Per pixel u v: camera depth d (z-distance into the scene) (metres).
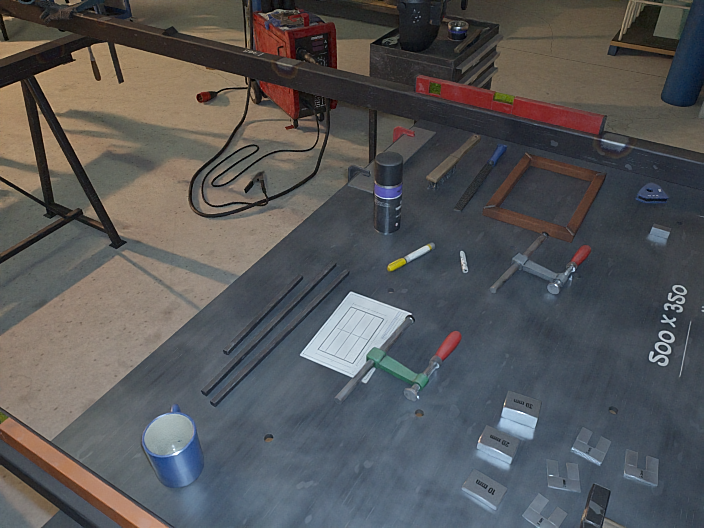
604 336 1.199
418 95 1.914
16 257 2.842
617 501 0.929
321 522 0.906
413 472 0.970
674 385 1.102
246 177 3.388
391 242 1.444
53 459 0.881
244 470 0.975
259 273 1.358
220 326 1.229
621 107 4.049
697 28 3.742
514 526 0.899
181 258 2.826
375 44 2.672
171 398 1.088
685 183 1.625
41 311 2.555
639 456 0.989
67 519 0.926
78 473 0.863
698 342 1.184
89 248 2.891
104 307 2.571
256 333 1.213
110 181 3.366
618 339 1.192
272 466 0.980
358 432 1.029
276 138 3.746
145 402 1.082
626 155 1.667
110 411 1.067
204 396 1.091
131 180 3.372
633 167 1.675
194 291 2.645
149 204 3.183
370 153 2.976
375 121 2.866
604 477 0.960
